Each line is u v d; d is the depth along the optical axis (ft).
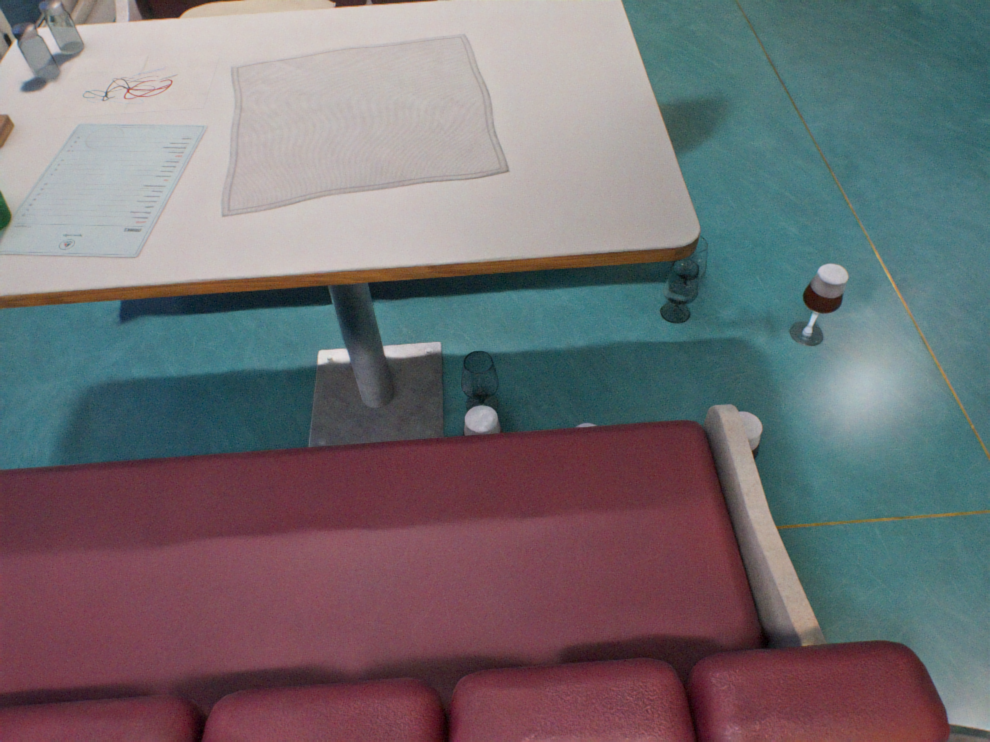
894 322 5.999
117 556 3.336
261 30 4.380
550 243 3.157
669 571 3.198
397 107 3.828
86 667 3.038
